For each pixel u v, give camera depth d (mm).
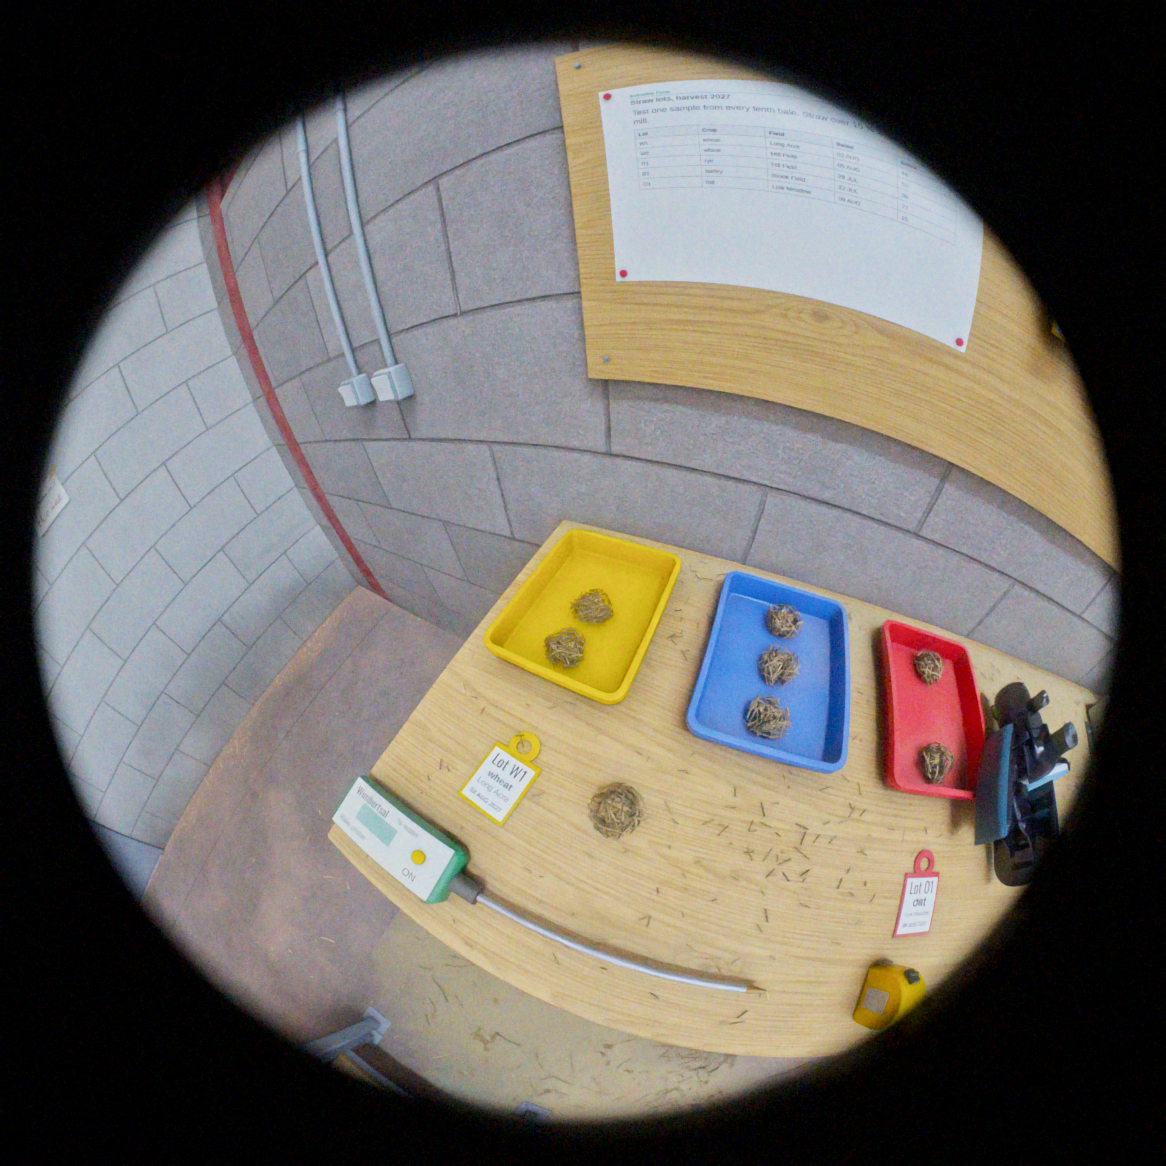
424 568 1160
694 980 154
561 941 197
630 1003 154
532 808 312
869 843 217
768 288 237
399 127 157
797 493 407
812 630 424
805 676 377
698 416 405
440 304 419
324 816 926
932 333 164
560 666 432
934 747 244
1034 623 240
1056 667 218
